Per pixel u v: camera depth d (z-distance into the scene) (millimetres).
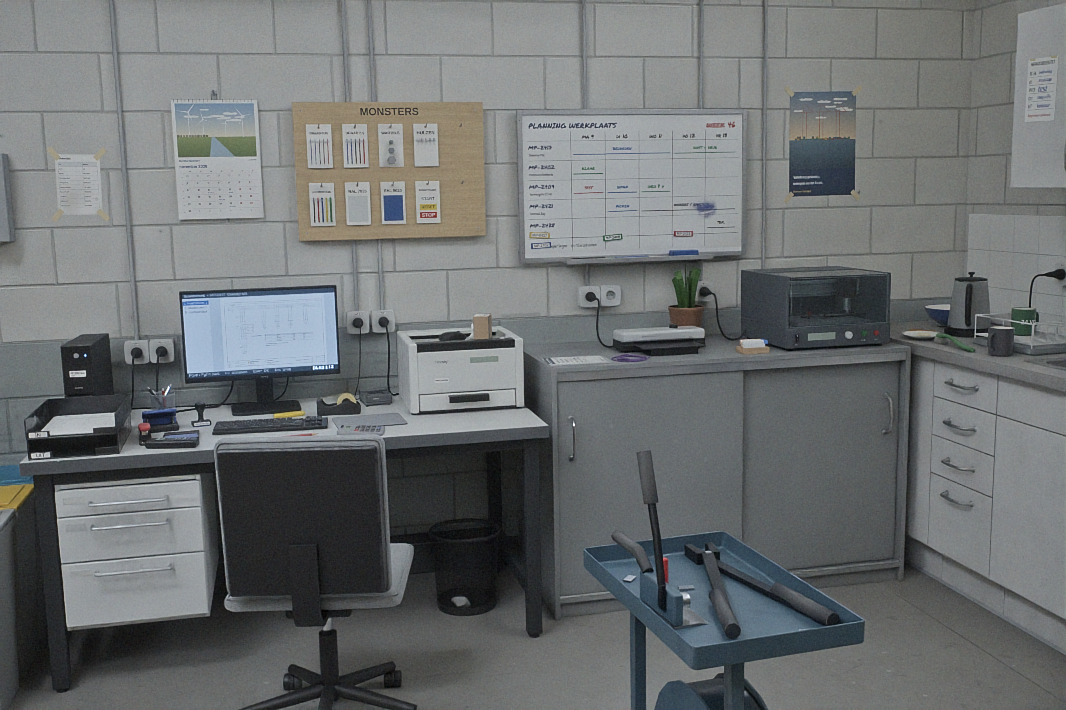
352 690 3062
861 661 3426
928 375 3980
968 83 4542
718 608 1844
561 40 4123
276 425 3515
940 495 3877
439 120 4026
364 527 2742
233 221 3944
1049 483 3377
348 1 3925
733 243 4366
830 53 4381
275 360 3852
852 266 4540
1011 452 3547
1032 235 4218
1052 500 3368
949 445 3877
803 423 3955
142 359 3896
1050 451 3365
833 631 1732
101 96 3782
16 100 3722
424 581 4210
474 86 4073
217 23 3835
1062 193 4055
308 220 3969
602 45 4162
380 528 2747
